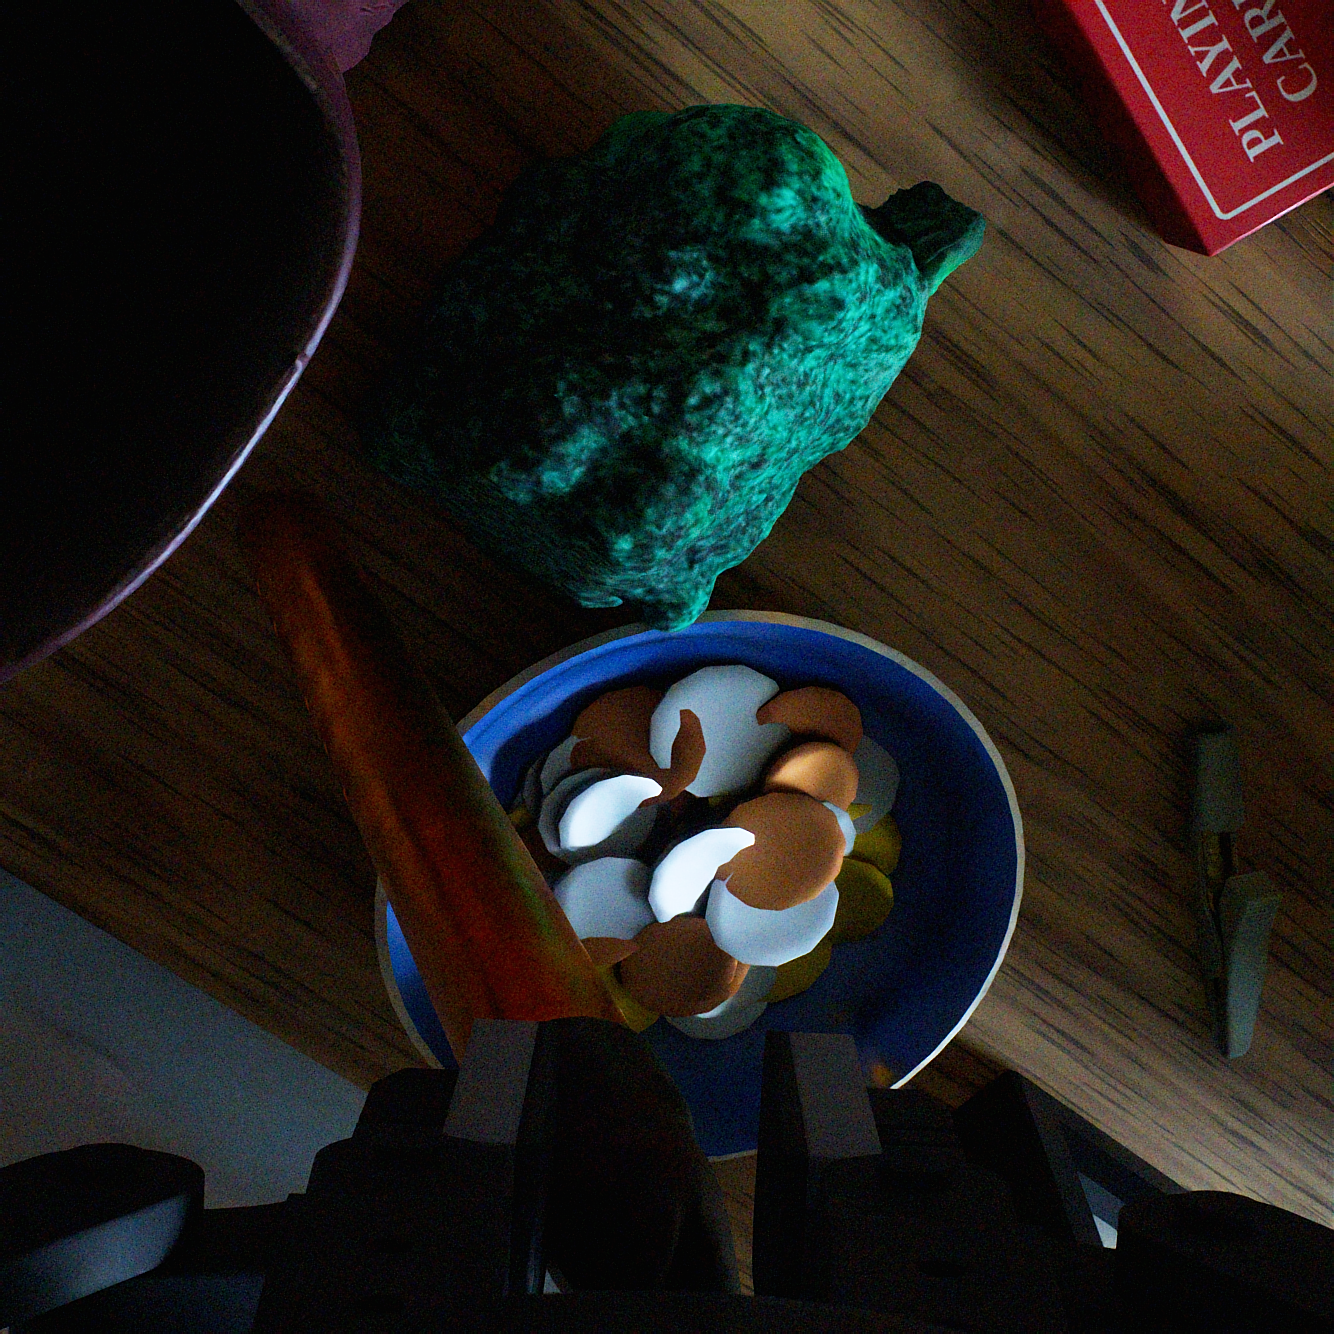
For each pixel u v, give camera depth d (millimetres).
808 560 485
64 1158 173
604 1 446
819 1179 188
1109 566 499
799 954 487
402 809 310
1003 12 462
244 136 363
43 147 392
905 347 431
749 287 414
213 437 270
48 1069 483
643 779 470
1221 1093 541
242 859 478
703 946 483
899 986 495
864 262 416
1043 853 515
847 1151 190
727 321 414
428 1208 157
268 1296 142
